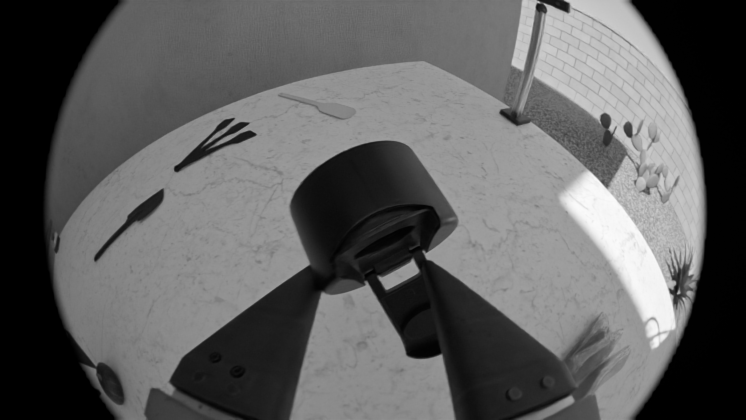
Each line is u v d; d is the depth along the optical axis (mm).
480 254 265
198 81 626
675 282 649
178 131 492
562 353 177
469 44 1056
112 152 522
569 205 313
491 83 1355
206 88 665
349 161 84
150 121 591
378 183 81
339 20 729
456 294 89
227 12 499
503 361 54
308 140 409
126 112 484
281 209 309
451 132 426
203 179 355
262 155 387
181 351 178
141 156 439
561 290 226
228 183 345
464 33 989
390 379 183
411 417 158
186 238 276
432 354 117
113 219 296
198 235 280
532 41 330
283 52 732
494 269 251
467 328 70
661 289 175
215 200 322
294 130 434
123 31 223
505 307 222
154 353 165
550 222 292
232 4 485
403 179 84
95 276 205
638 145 1597
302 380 180
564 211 305
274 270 253
